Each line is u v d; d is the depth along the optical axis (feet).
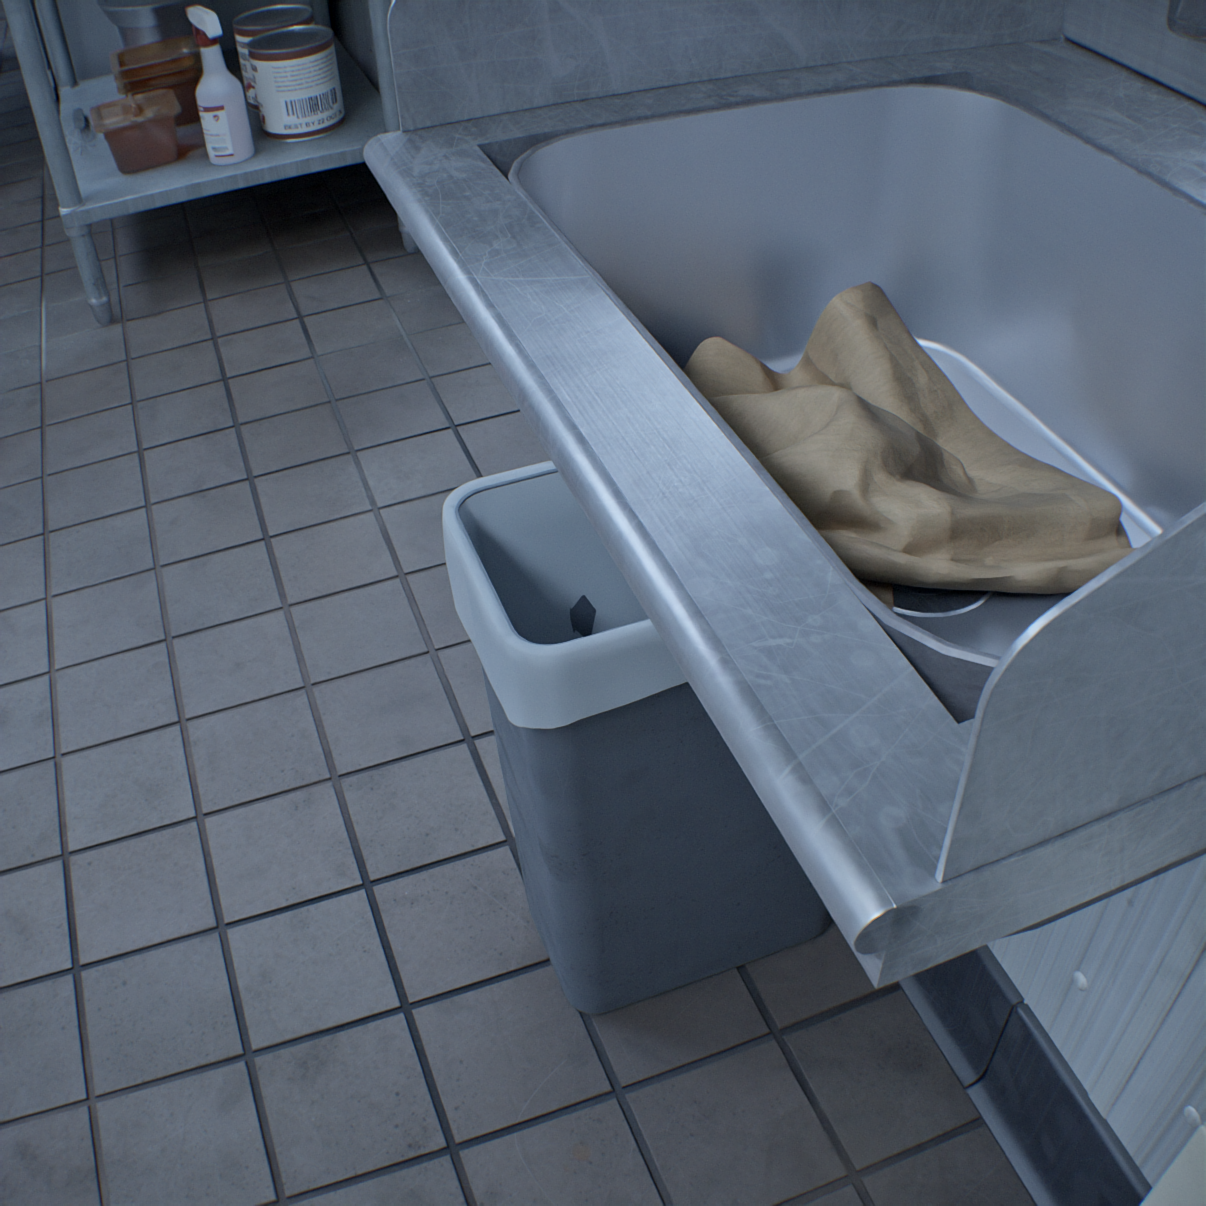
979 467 1.799
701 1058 3.678
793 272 1.961
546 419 1.169
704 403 1.169
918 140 1.880
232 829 4.414
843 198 1.914
